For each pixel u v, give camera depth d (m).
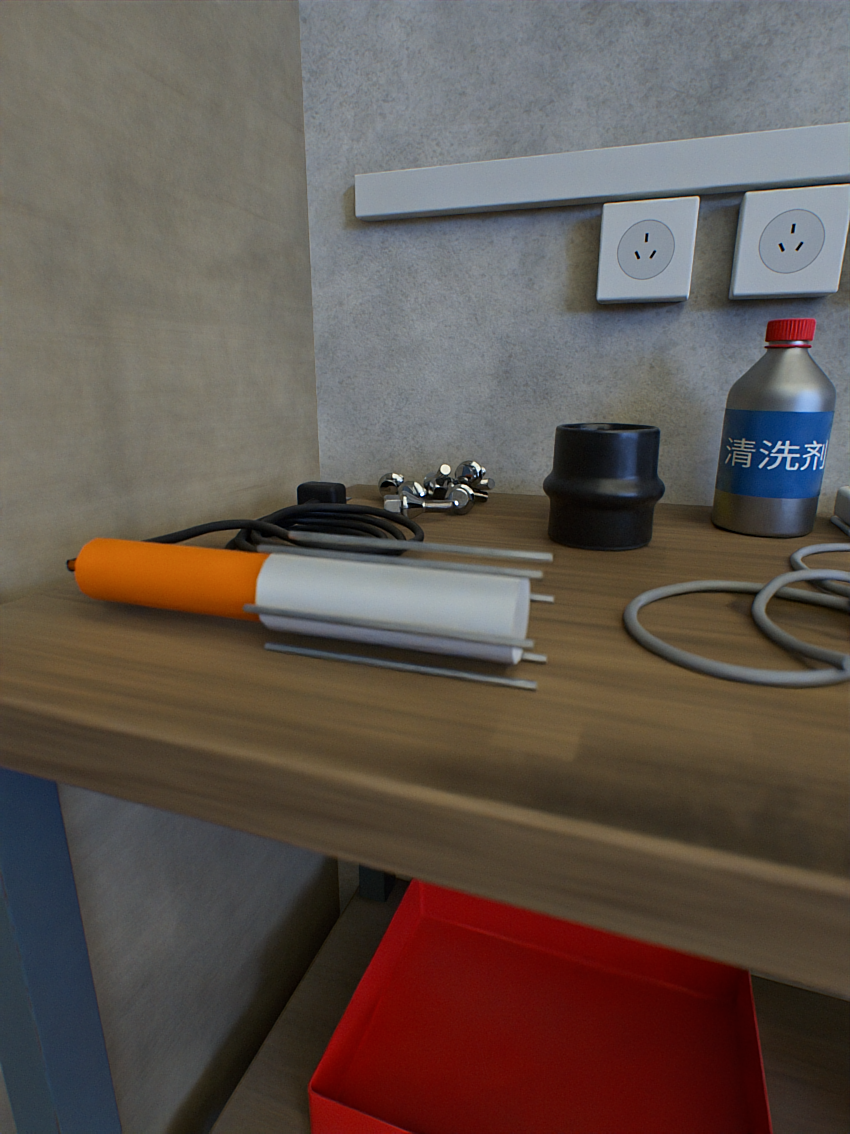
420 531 0.470
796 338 0.500
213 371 0.596
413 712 0.250
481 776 0.210
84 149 0.446
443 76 0.638
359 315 0.732
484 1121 0.629
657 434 0.473
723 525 0.548
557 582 0.410
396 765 0.216
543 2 0.594
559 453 0.490
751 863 0.173
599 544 0.480
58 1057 0.376
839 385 0.597
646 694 0.265
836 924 0.167
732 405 0.528
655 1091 0.656
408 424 0.748
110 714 0.248
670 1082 0.664
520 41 0.609
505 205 0.632
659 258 0.587
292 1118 0.633
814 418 0.495
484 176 0.627
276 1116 0.635
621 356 0.652
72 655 0.300
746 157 0.554
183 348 0.556
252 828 0.230
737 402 0.521
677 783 0.207
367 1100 0.647
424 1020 0.727
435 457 0.747
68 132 0.433
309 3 0.662
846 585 0.407
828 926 0.168
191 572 0.309
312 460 0.783
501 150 0.639
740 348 0.616
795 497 0.512
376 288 0.718
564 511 0.491
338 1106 0.573
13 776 0.331
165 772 0.238
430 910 0.865
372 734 0.235
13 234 0.404
